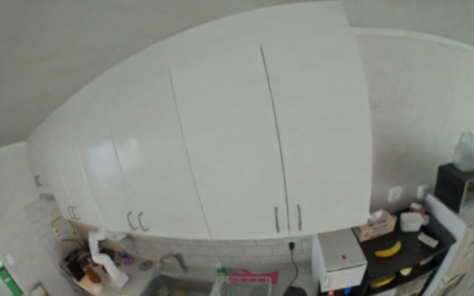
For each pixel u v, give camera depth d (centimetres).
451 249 39.3
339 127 54.1
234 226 72.3
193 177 71.1
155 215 81.2
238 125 61.7
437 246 43.2
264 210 67.5
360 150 54.0
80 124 80.5
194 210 74.7
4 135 67.1
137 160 75.3
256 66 55.4
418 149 72.6
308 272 100.2
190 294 118.8
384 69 68.9
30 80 39.3
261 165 63.4
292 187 62.8
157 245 132.9
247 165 64.5
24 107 55.4
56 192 109.3
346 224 61.4
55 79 51.9
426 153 71.2
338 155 56.4
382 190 84.4
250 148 62.8
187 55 61.2
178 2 39.8
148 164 74.3
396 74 67.3
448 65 51.0
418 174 75.5
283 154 60.7
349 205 59.4
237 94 59.2
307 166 59.8
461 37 32.4
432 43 52.0
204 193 71.4
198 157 68.0
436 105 62.3
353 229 84.6
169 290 117.9
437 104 61.8
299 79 53.5
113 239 125.4
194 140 66.7
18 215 96.7
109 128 75.3
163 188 75.6
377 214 75.8
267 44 52.7
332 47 47.9
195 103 63.1
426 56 56.8
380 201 86.1
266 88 56.6
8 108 43.4
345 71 49.0
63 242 146.1
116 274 106.7
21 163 111.9
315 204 62.4
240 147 63.5
